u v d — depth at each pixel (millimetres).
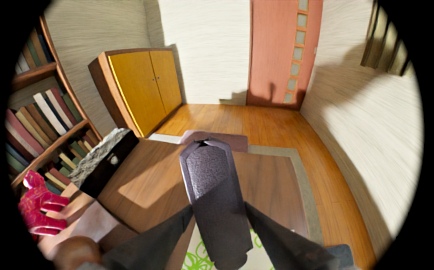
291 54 873
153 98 926
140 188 214
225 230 100
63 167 302
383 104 197
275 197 187
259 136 884
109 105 684
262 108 1314
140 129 818
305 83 1016
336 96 573
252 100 1369
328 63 598
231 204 109
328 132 682
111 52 433
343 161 482
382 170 188
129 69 601
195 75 1273
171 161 284
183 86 1407
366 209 213
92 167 184
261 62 1036
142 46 951
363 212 223
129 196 194
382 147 206
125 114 702
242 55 1005
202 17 800
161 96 1037
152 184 226
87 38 376
